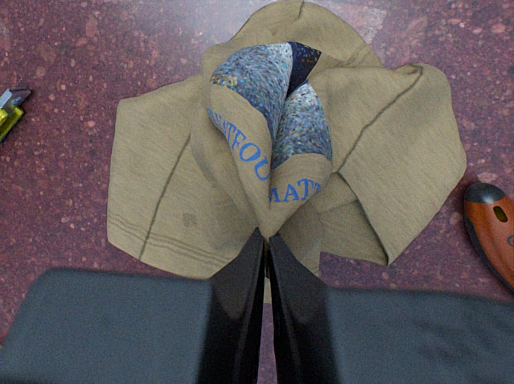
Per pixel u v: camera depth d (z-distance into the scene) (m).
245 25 0.242
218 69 0.188
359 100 0.209
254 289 0.082
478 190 0.203
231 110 0.161
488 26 0.209
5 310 0.330
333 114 0.212
